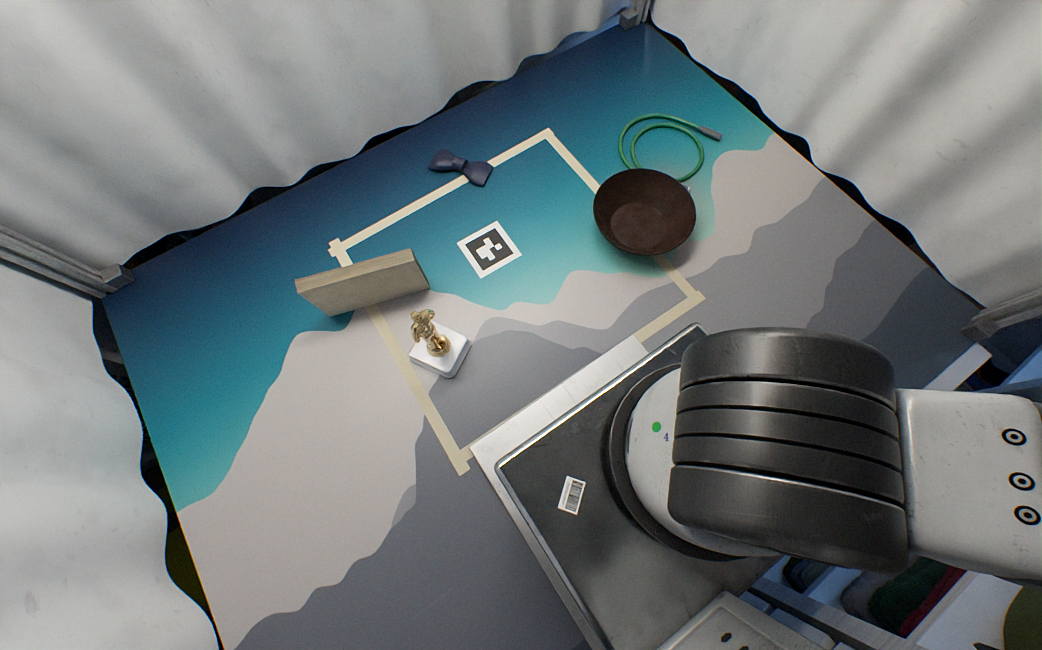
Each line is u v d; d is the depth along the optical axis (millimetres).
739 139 829
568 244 749
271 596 563
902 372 662
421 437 634
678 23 909
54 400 538
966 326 679
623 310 704
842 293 711
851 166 769
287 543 585
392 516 596
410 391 659
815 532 185
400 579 569
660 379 349
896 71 624
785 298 709
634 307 705
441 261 739
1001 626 608
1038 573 185
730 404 224
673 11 896
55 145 566
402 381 665
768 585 953
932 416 221
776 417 208
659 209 767
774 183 792
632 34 937
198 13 541
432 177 804
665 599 345
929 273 723
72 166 599
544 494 374
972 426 211
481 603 558
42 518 455
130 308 713
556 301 711
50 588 439
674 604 344
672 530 307
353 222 769
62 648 406
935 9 560
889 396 215
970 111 590
